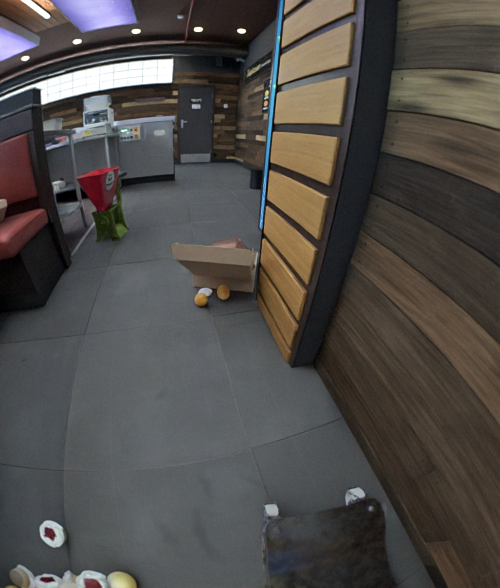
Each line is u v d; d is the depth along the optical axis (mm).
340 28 287
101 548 296
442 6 128
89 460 498
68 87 3059
